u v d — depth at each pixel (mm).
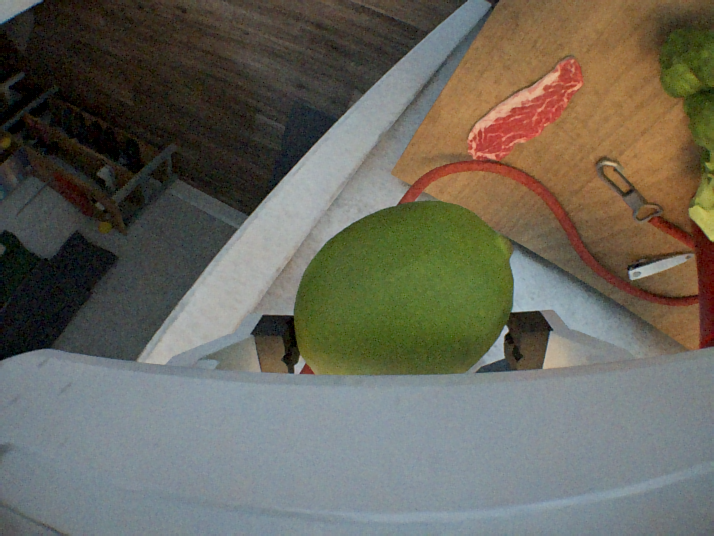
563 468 51
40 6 1363
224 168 1946
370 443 61
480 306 99
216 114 1648
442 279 97
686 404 58
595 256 421
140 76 1604
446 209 111
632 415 59
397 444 60
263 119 1576
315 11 1096
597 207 369
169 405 69
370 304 99
